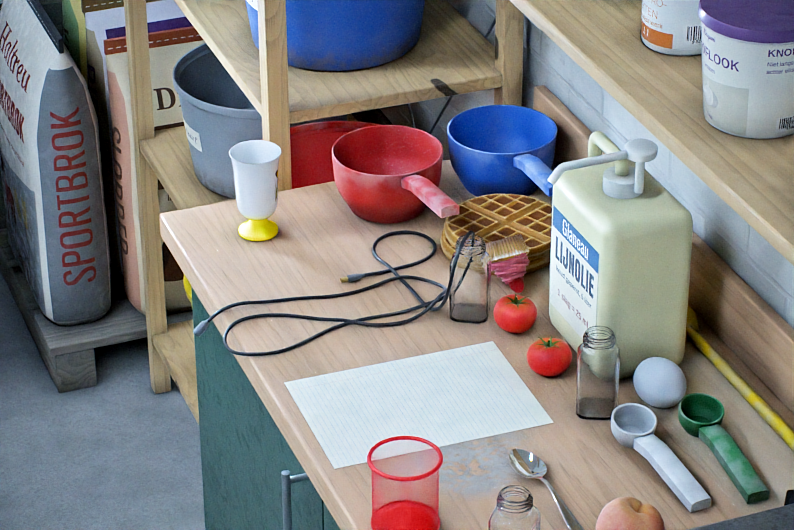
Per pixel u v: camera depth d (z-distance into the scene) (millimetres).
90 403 4659
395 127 3507
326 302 3247
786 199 2538
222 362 3443
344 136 3479
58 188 4527
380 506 2830
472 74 3635
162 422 4598
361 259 3351
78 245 4598
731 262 3127
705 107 2695
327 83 3611
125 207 4608
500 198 3432
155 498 4378
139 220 4516
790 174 2588
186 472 4450
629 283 2984
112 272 4890
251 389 3308
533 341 3155
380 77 3628
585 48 2878
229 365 3405
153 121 4390
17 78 4539
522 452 2912
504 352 3132
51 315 4676
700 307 3197
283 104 3512
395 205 3398
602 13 2969
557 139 3562
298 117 3536
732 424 2979
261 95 3526
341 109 3557
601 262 2971
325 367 3102
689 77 2805
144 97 4358
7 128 4643
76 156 4503
